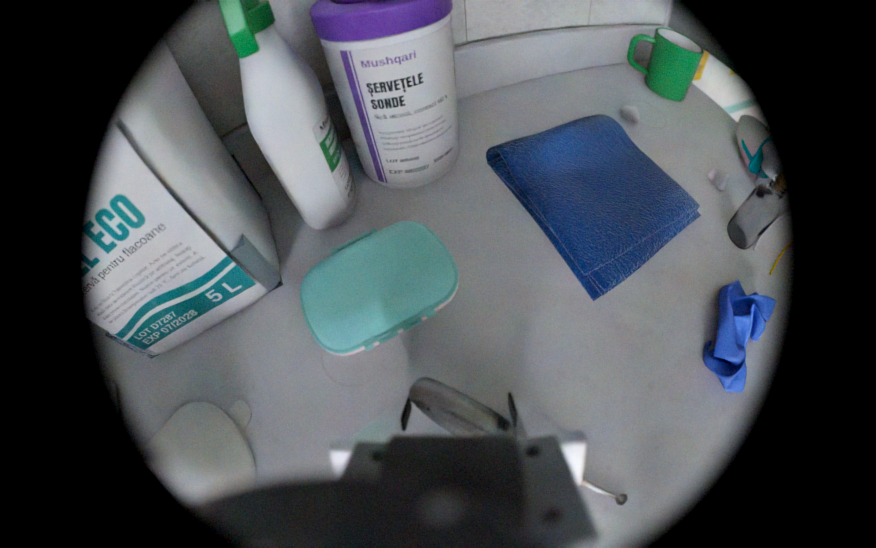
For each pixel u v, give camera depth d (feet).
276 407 0.788
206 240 0.663
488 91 1.350
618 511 0.581
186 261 0.668
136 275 0.597
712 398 0.674
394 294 0.798
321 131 0.779
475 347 0.835
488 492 0.273
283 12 0.786
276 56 0.611
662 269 0.883
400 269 0.827
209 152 0.681
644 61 1.496
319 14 0.605
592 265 0.866
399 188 1.086
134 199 0.477
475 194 1.069
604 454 0.664
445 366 0.818
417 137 0.911
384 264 0.837
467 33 1.127
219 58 0.797
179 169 0.533
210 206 0.644
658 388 0.721
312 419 0.770
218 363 0.855
